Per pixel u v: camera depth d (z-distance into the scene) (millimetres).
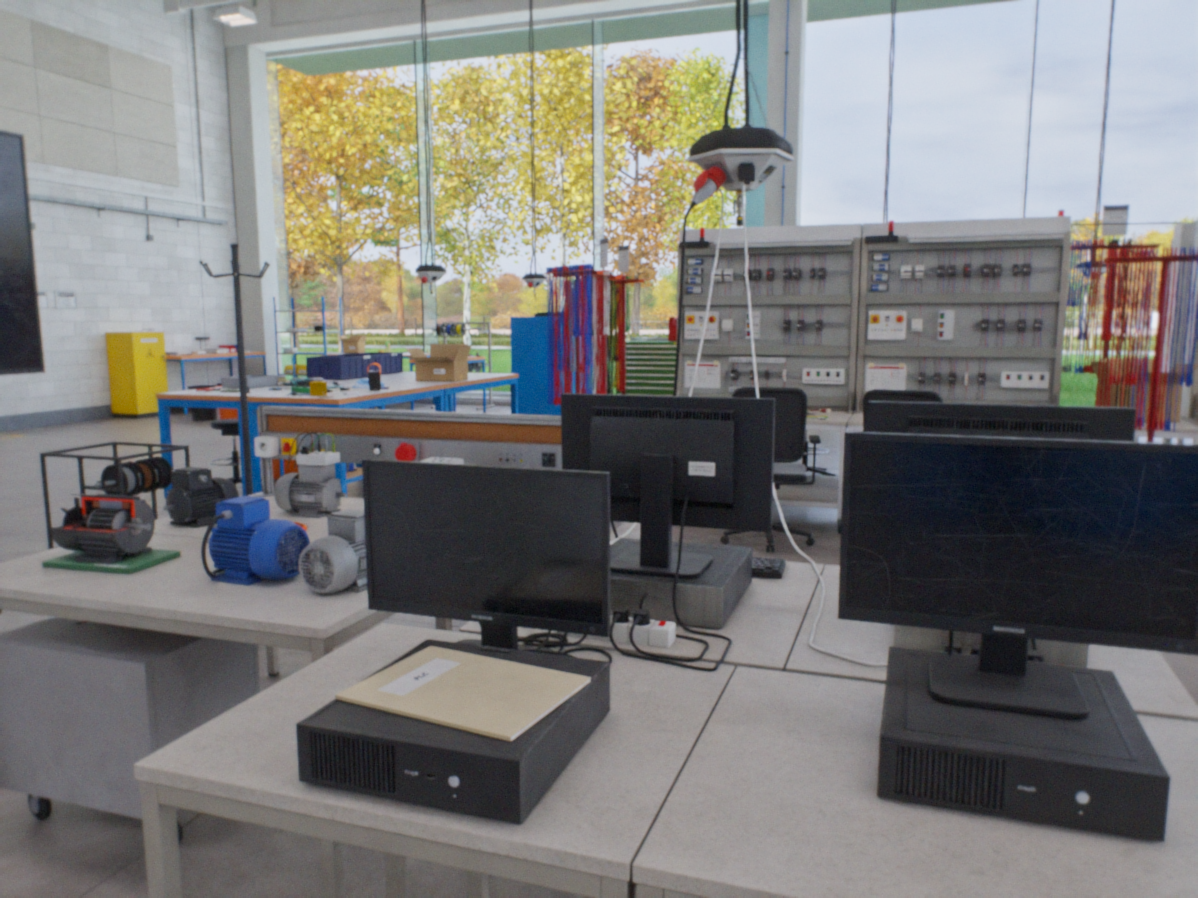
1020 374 6259
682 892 1134
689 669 1783
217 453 9892
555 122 32135
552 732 1325
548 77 30157
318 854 2474
